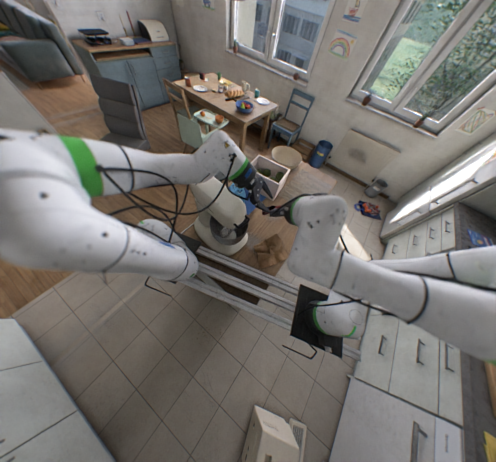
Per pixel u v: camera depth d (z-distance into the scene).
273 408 1.262
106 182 0.341
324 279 0.370
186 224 0.967
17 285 1.425
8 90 1.657
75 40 2.256
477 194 1.413
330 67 2.169
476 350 0.265
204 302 1.572
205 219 0.875
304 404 1.301
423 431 0.797
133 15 2.573
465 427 0.693
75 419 0.988
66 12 2.109
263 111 2.232
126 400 1.172
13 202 0.188
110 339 1.331
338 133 2.611
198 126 1.680
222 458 1.100
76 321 1.358
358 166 2.671
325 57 2.136
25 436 0.782
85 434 0.965
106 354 1.281
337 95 2.313
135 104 1.696
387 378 1.115
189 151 2.699
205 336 1.435
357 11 1.759
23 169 0.210
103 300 1.461
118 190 0.376
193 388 1.254
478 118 1.745
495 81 1.605
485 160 1.491
